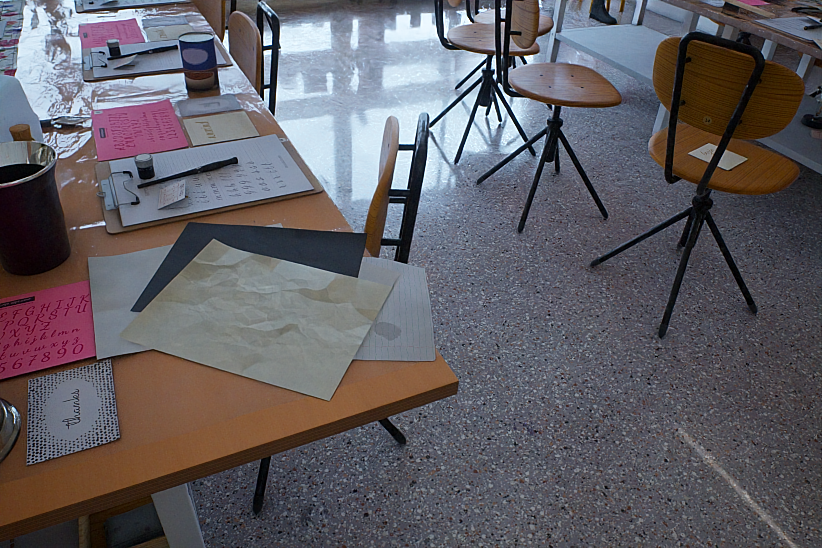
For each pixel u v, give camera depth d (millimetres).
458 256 2246
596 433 1633
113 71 1461
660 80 1683
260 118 1292
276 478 1483
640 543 1387
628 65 3230
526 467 1540
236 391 701
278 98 3338
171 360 734
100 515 1092
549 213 2512
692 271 2237
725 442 1625
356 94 3429
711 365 1855
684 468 1555
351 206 2486
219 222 973
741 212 2594
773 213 2601
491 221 2444
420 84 3594
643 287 2148
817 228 2521
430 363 750
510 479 1510
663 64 1654
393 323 803
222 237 938
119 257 888
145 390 695
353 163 2779
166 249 909
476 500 1460
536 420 1660
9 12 1843
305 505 1429
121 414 666
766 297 2134
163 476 610
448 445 1583
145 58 1540
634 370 1825
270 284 851
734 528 1424
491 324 1960
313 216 999
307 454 1542
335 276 872
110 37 1678
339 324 794
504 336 1919
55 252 853
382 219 1116
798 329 2005
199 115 1292
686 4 2325
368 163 2785
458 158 2800
